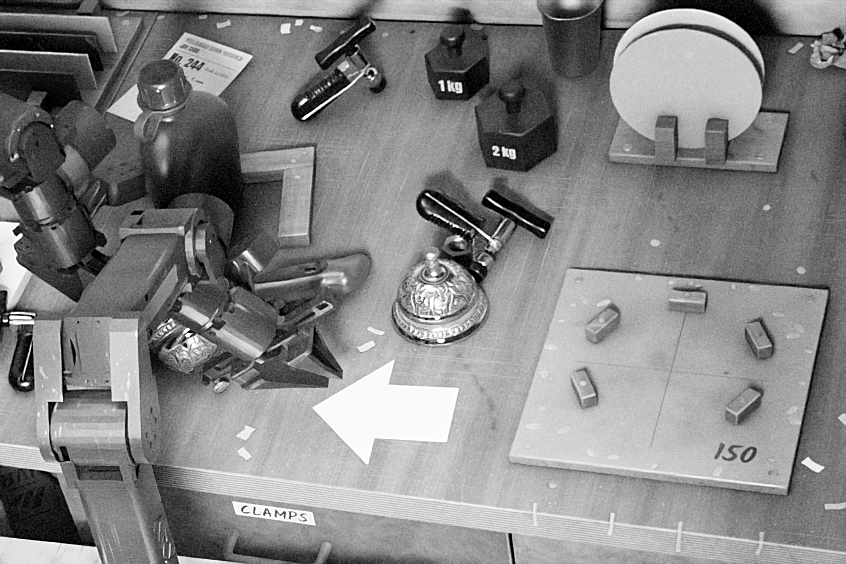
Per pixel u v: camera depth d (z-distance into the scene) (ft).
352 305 6.747
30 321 6.922
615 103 6.784
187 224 5.631
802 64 7.032
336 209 7.070
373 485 6.223
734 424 6.020
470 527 6.179
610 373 6.255
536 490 6.072
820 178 6.657
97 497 5.265
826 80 6.954
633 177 6.851
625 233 6.688
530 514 6.030
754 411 6.036
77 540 8.746
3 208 7.468
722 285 6.391
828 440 5.956
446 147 7.155
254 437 6.459
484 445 6.230
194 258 5.678
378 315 6.691
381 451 6.305
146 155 6.690
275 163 7.208
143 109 6.636
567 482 6.066
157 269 5.398
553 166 6.972
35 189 6.267
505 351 6.464
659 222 6.687
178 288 5.573
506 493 6.089
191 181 6.737
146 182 6.749
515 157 6.941
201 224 5.716
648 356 6.266
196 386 6.661
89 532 7.136
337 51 7.208
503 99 6.867
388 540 6.571
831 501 5.813
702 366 6.193
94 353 5.135
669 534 5.884
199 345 6.516
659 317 6.361
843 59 6.917
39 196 6.289
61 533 8.792
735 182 6.730
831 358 6.154
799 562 5.786
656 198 6.762
